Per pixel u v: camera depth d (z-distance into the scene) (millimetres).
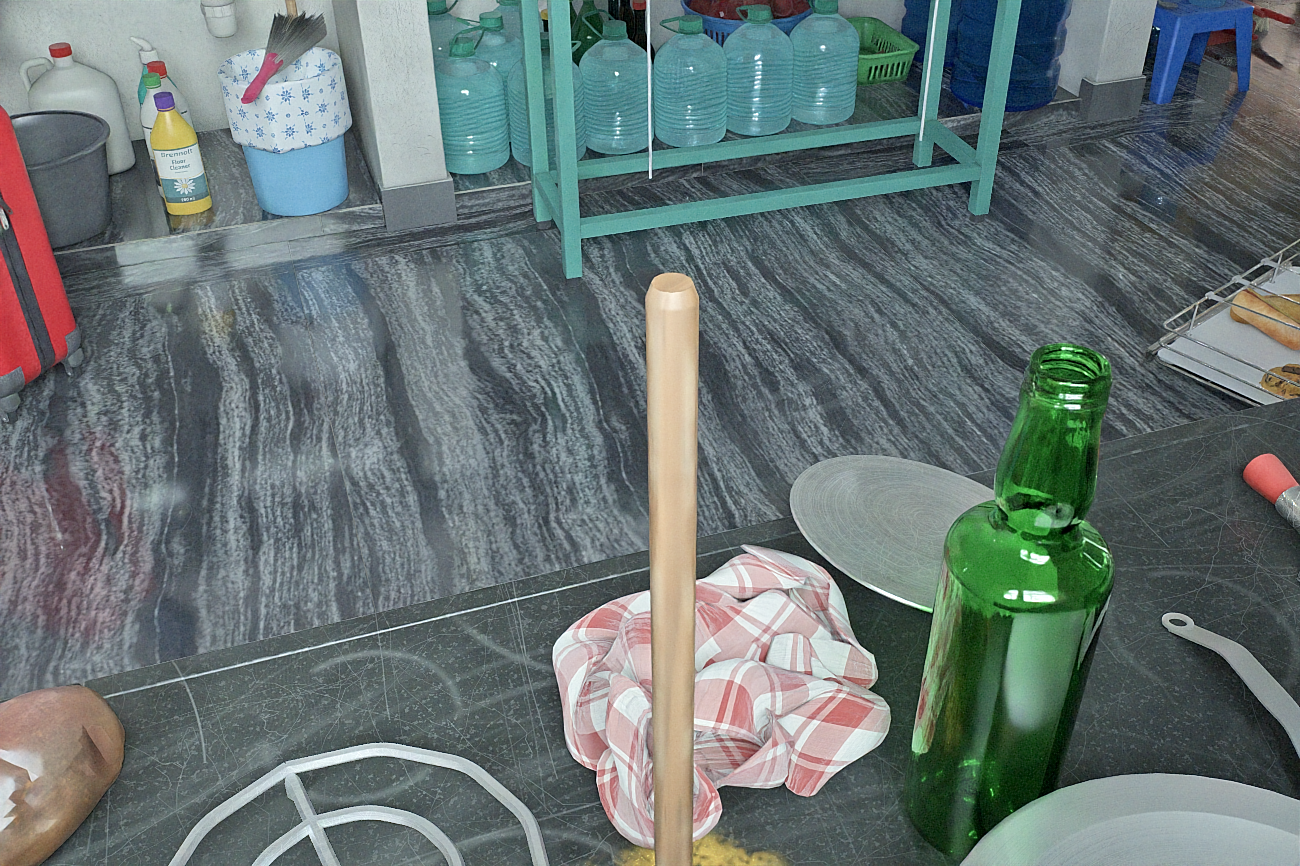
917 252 2705
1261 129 3226
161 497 2048
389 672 612
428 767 565
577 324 2477
